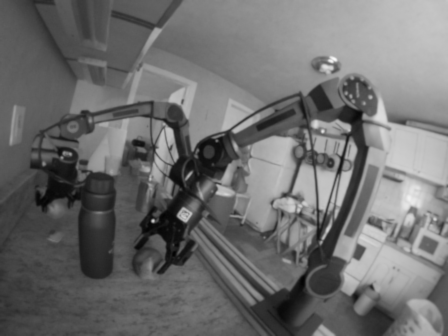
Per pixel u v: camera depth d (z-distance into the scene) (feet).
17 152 1.175
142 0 0.742
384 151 0.457
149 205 2.059
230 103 8.939
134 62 1.954
